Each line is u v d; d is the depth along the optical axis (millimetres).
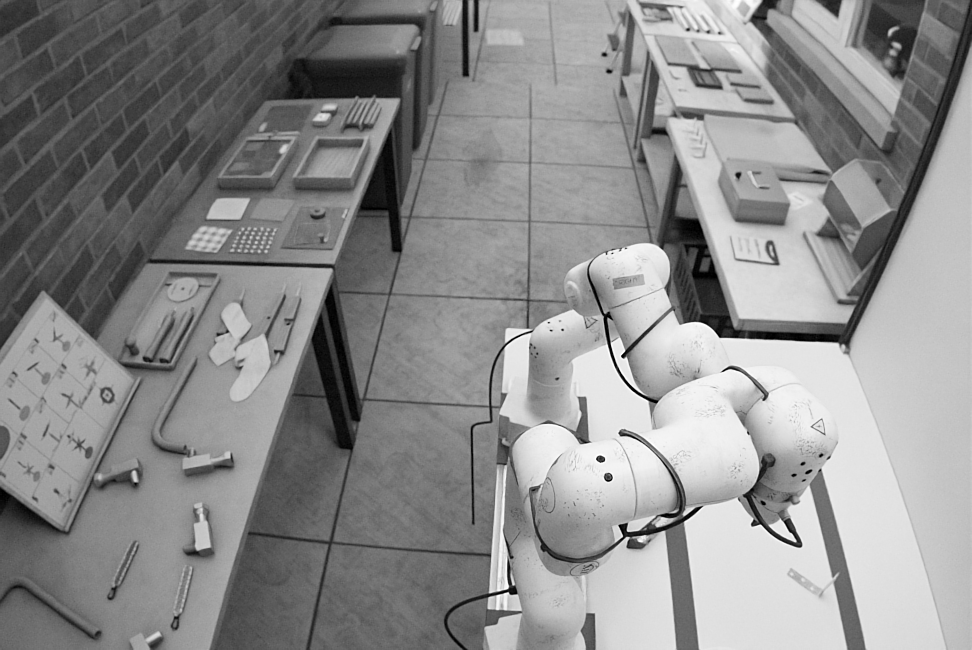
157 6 1739
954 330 1031
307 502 2093
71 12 1333
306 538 1994
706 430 570
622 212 3361
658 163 3437
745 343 1491
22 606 1019
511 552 810
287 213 1998
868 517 1129
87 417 1304
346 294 2872
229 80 2333
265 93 2709
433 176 3617
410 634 1765
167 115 1904
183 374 1469
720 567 1074
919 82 1658
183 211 2023
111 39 1531
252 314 1654
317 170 2186
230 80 2341
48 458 1177
